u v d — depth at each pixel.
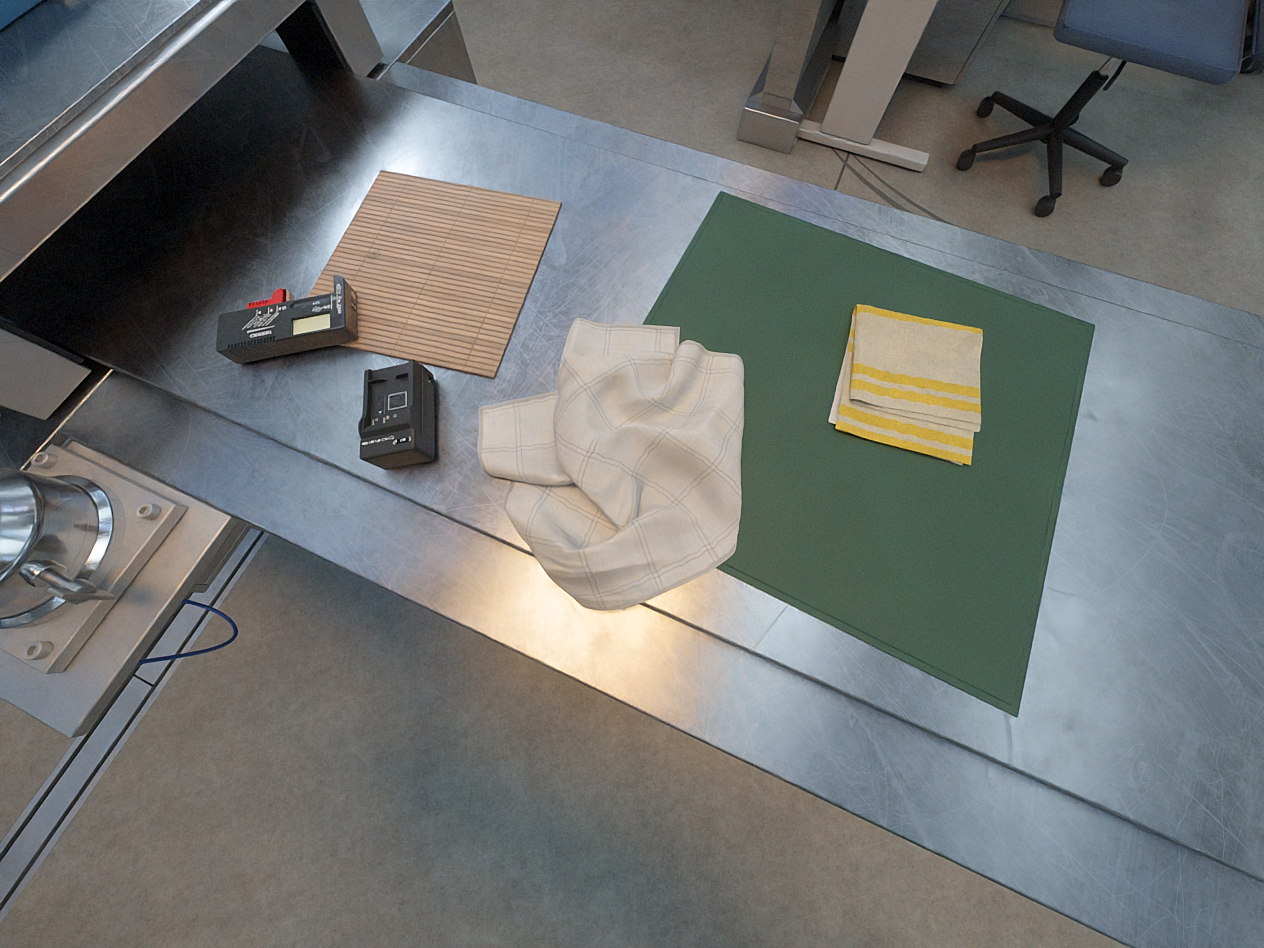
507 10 1.980
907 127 1.726
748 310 0.427
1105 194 1.609
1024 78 1.814
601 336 0.418
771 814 1.011
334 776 1.039
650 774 1.037
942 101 1.773
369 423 0.366
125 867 0.986
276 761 1.050
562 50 1.888
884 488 0.369
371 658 1.121
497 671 1.110
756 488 0.369
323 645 1.132
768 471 0.374
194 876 0.980
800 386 0.400
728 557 0.350
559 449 0.358
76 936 0.948
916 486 0.369
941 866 0.978
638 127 1.735
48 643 0.345
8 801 1.027
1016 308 0.426
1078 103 1.471
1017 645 0.329
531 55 1.879
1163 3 1.229
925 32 1.661
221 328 0.398
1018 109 1.625
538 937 0.943
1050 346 0.412
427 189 0.479
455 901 0.963
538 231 0.459
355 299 0.428
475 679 1.104
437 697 1.092
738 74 1.832
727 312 0.426
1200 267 1.501
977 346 0.399
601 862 0.984
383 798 1.025
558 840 0.997
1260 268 1.498
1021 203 1.597
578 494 0.367
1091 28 1.202
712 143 1.704
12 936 0.948
